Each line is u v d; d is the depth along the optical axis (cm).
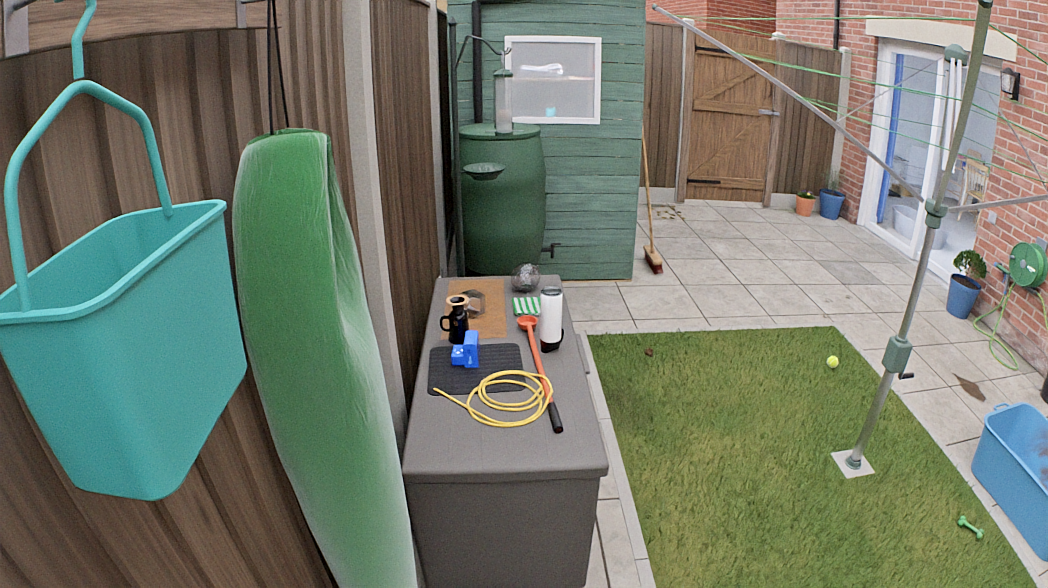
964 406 231.2
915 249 415.5
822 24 489.3
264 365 67.1
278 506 76.5
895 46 388.7
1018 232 267.3
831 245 441.6
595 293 351.9
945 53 123.2
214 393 32.1
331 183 65.4
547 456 138.5
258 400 73.0
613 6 279.8
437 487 137.8
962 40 283.6
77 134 32.5
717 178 514.6
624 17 283.2
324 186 60.5
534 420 151.4
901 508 178.4
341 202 68.1
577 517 146.1
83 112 33.0
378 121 161.2
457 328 183.7
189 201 53.8
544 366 174.7
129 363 22.3
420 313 247.4
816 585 154.7
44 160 28.1
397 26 178.6
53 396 21.3
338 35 107.6
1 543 21.5
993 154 282.2
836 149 501.8
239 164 59.7
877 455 206.2
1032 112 229.9
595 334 306.8
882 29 386.2
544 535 149.2
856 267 398.5
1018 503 152.7
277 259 62.0
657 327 313.3
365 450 74.7
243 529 62.6
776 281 370.3
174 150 49.0
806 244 440.6
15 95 24.1
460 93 302.8
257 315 64.1
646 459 218.3
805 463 209.1
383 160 167.5
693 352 289.0
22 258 18.2
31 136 17.9
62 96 19.8
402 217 206.0
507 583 160.6
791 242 442.8
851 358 279.2
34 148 27.3
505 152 267.4
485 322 199.6
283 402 69.8
